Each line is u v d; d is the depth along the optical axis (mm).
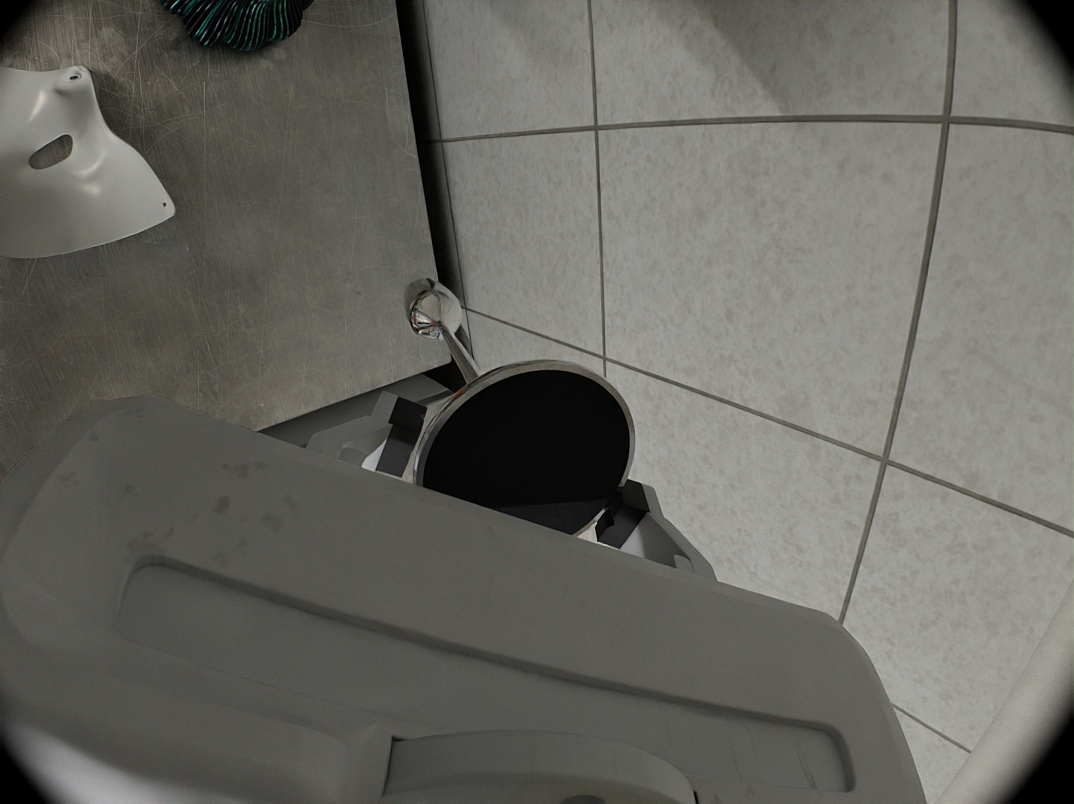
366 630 92
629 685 102
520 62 468
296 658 82
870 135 275
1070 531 252
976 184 243
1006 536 282
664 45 354
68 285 396
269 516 99
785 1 282
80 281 401
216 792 55
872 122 272
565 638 105
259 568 90
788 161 317
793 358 361
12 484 76
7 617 58
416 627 93
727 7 310
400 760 73
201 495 96
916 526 326
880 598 363
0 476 386
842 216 304
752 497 429
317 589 91
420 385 691
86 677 57
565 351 561
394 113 513
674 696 104
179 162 419
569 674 99
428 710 84
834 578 390
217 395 494
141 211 393
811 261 328
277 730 61
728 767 97
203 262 454
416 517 114
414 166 542
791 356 362
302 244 501
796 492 394
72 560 74
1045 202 221
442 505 121
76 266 396
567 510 167
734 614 131
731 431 424
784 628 134
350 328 554
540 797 70
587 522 173
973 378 274
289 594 88
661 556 164
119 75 373
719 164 355
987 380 269
